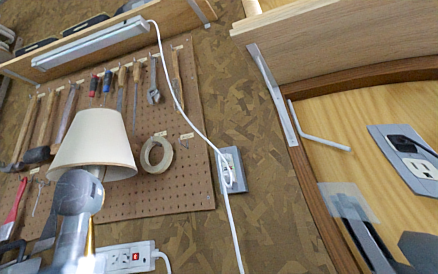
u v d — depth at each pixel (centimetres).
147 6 106.9
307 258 69.2
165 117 101.5
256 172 80.8
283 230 72.5
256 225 75.1
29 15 201.3
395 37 70.6
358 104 85.2
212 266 75.9
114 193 95.9
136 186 93.4
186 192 84.9
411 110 80.5
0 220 114.2
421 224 72.4
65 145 76.5
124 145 79.2
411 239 53.1
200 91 102.8
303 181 74.9
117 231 91.5
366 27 66.6
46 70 133.0
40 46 136.6
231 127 90.7
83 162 70.1
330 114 87.0
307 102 91.7
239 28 66.4
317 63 79.6
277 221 73.6
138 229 88.6
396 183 75.4
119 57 133.3
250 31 65.3
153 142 93.1
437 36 70.7
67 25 170.3
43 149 113.6
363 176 77.6
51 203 106.3
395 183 75.4
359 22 64.8
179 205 84.0
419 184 64.9
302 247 70.1
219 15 117.2
